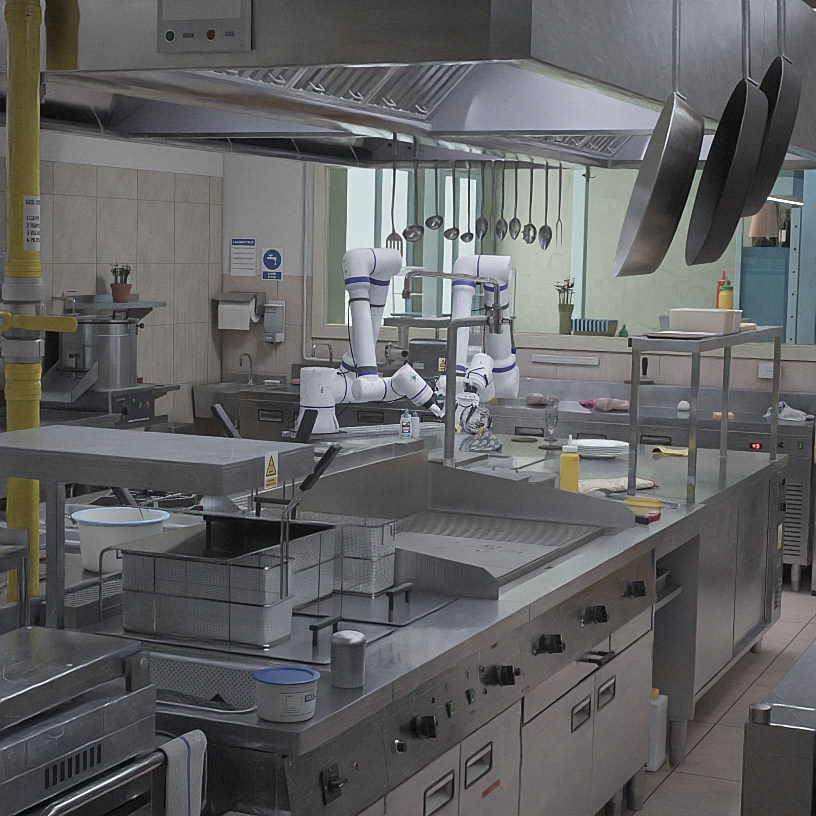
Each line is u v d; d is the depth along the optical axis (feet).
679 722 18.608
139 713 9.105
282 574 11.483
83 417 26.637
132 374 28.302
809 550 28.217
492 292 25.320
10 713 8.151
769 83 12.734
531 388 31.594
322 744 10.021
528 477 18.021
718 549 20.119
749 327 21.414
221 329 34.833
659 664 18.794
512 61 10.762
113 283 30.646
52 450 10.133
